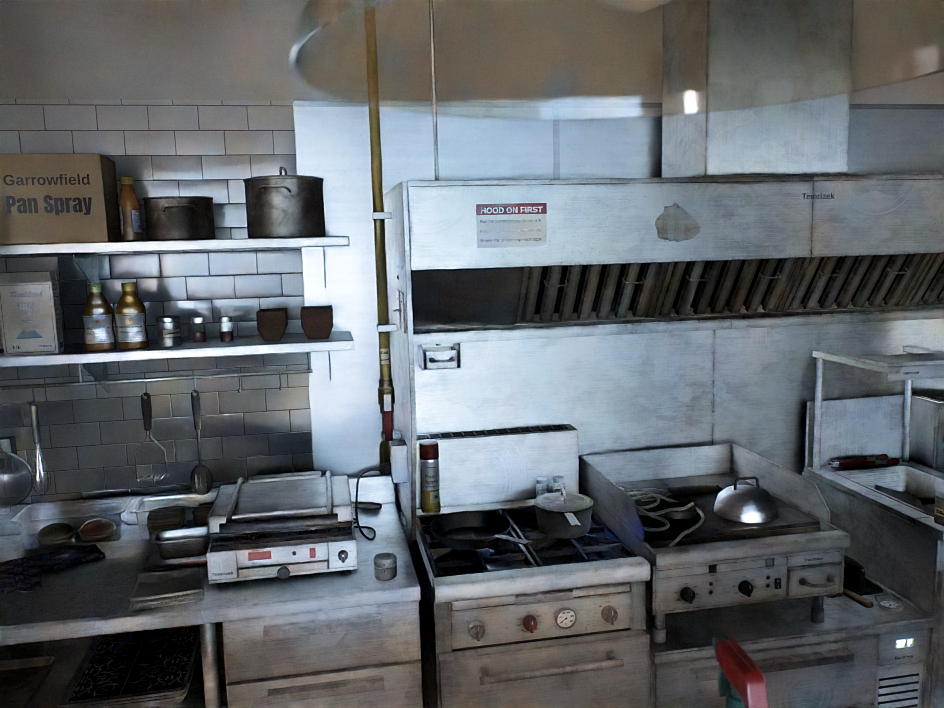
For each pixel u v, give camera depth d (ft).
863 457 10.376
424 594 7.867
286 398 9.147
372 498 9.201
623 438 9.922
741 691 2.865
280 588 7.028
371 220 9.064
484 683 6.971
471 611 7.199
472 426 9.536
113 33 8.317
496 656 7.175
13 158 7.474
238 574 7.107
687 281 9.089
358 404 9.315
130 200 8.121
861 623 8.023
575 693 7.373
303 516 6.911
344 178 8.947
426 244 7.190
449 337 8.916
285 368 9.099
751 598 7.722
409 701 7.180
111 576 7.371
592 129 9.403
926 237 8.132
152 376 8.840
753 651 7.739
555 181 7.335
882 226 8.022
